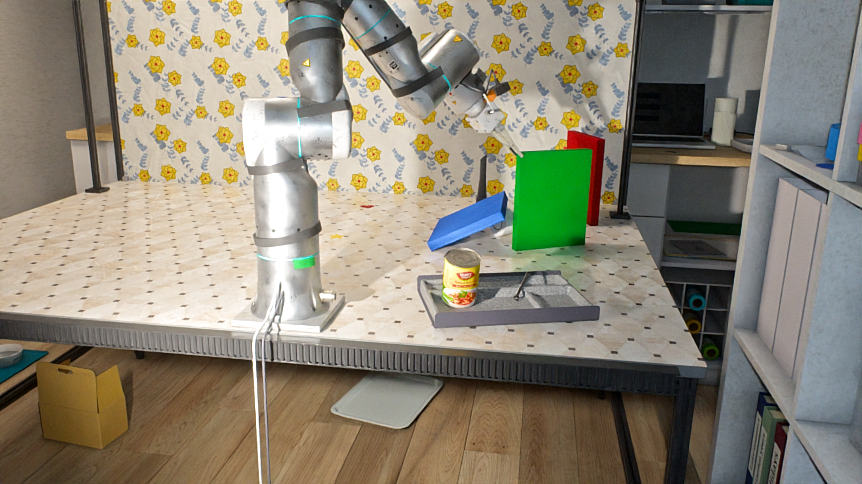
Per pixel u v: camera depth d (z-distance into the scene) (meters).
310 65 1.351
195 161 2.710
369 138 2.581
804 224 1.168
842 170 0.960
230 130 2.655
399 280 1.688
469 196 2.581
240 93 2.611
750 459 1.442
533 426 2.475
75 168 2.913
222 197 2.513
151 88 2.659
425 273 1.741
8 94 3.084
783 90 1.275
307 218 1.384
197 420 2.479
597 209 2.195
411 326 1.421
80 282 1.640
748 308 1.389
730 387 1.436
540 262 1.841
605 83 2.405
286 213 1.360
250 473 2.186
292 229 1.371
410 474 2.193
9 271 1.707
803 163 1.104
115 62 2.654
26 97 3.192
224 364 2.901
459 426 2.467
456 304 1.492
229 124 2.649
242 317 1.418
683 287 2.728
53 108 3.372
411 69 1.592
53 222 2.149
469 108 1.792
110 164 2.883
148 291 1.590
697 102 2.862
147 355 2.971
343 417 2.513
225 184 2.716
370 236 2.054
